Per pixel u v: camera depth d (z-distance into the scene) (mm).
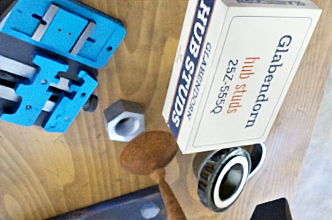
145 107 357
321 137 2181
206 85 294
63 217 408
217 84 297
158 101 358
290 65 312
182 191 461
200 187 407
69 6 262
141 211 431
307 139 485
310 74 408
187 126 323
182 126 332
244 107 324
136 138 376
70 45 275
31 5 252
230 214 536
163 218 461
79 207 415
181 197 468
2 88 281
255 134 353
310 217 2833
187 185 456
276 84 320
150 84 343
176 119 341
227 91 306
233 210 532
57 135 342
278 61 304
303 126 464
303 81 411
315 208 2763
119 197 423
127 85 335
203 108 308
